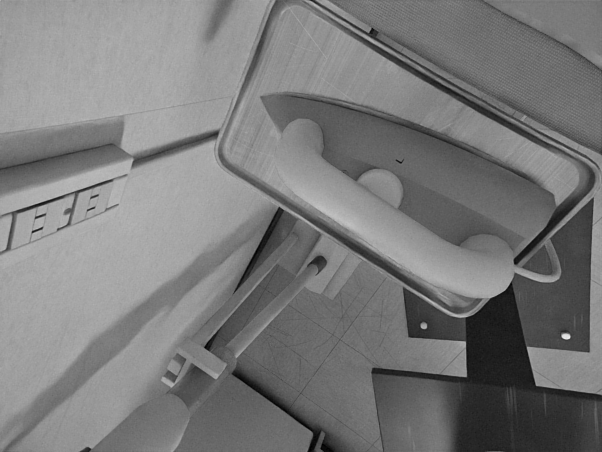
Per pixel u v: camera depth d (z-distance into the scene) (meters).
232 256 1.058
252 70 0.367
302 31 0.346
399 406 0.609
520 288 1.145
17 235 0.296
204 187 0.612
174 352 1.115
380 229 0.251
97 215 0.366
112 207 0.380
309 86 0.359
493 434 0.575
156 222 0.536
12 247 0.299
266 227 1.249
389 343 1.355
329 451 1.592
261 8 0.465
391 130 0.319
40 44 0.259
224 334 1.573
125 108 0.355
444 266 0.246
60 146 0.317
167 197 0.522
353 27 0.321
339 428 1.552
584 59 0.276
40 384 0.527
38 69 0.267
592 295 1.108
